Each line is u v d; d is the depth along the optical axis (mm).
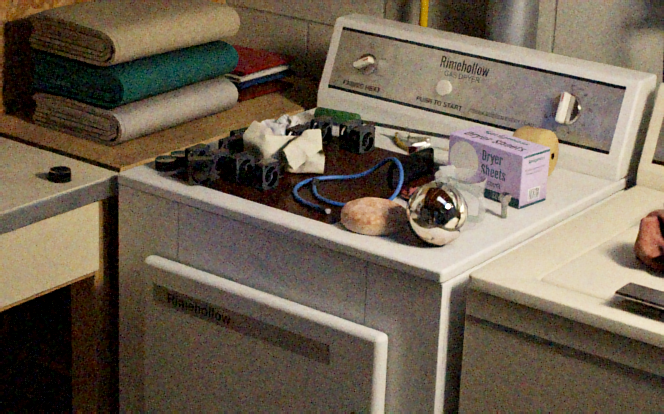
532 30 3080
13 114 3142
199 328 2712
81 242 2794
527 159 2668
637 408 2285
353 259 2513
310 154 2769
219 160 2773
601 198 2811
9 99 3146
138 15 3017
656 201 2761
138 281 2826
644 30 3008
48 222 2715
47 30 3002
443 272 2413
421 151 2803
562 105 2883
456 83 3044
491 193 2725
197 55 3091
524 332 2372
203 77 3114
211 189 2721
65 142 2985
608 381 2304
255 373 2656
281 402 2636
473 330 2429
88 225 2799
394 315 2490
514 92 2973
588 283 2386
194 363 2739
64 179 2764
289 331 2585
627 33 3031
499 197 2714
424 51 3091
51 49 3004
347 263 2523
